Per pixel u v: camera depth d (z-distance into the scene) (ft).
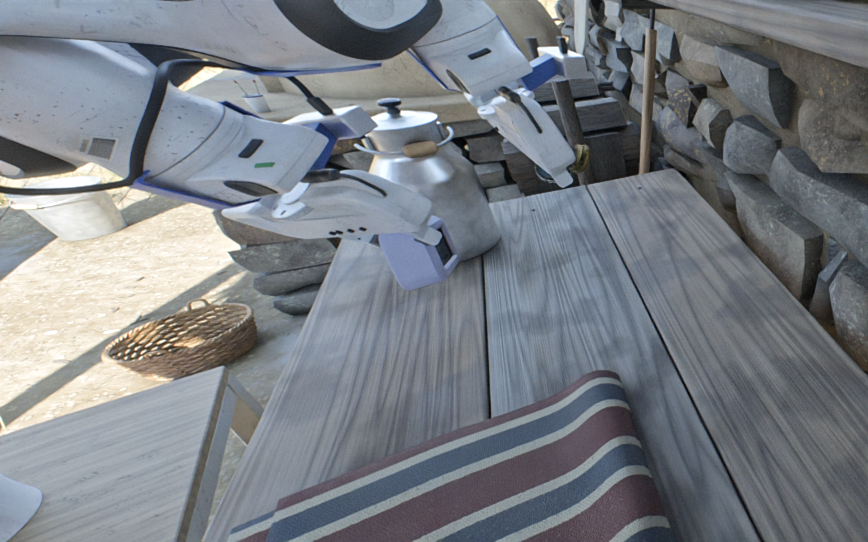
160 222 8.697
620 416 1.849
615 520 1.509
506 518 1.570
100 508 2.127
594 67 7.942
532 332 2.415
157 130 1.381
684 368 2.228
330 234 1.854
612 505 1.550
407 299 2.624
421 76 6.430
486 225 3.015
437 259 2.009
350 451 1.851
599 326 2.460
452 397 2.063
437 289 2.702
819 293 2.865
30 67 1.214
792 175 2.736
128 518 2.090
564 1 9.794
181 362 5.584
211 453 2.412
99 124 1.306
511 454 1.759
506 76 1.632
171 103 1.407
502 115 1.743
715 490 1.725
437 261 2.009
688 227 3.345
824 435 1.931
